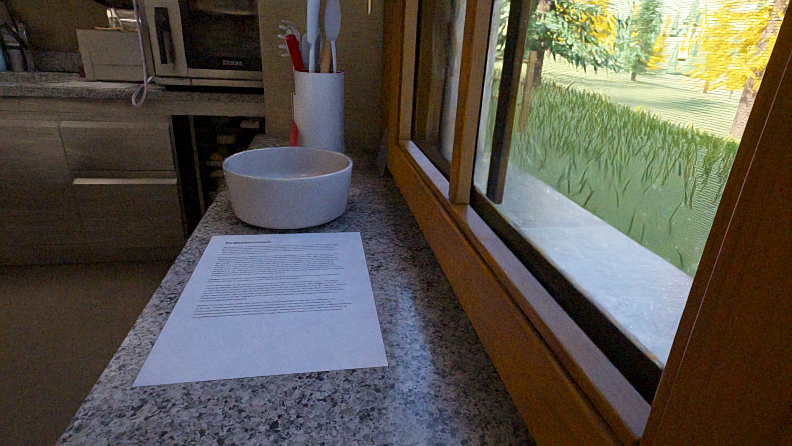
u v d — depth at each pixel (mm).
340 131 933
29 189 2096
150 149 2115
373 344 423
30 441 1333
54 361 1647
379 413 346
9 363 1630
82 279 2180
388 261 583
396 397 362
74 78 2277
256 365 389
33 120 2013
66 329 1820
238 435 322
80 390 1522
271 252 592
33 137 2018
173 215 2249
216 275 530
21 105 1968
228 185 656
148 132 2086
